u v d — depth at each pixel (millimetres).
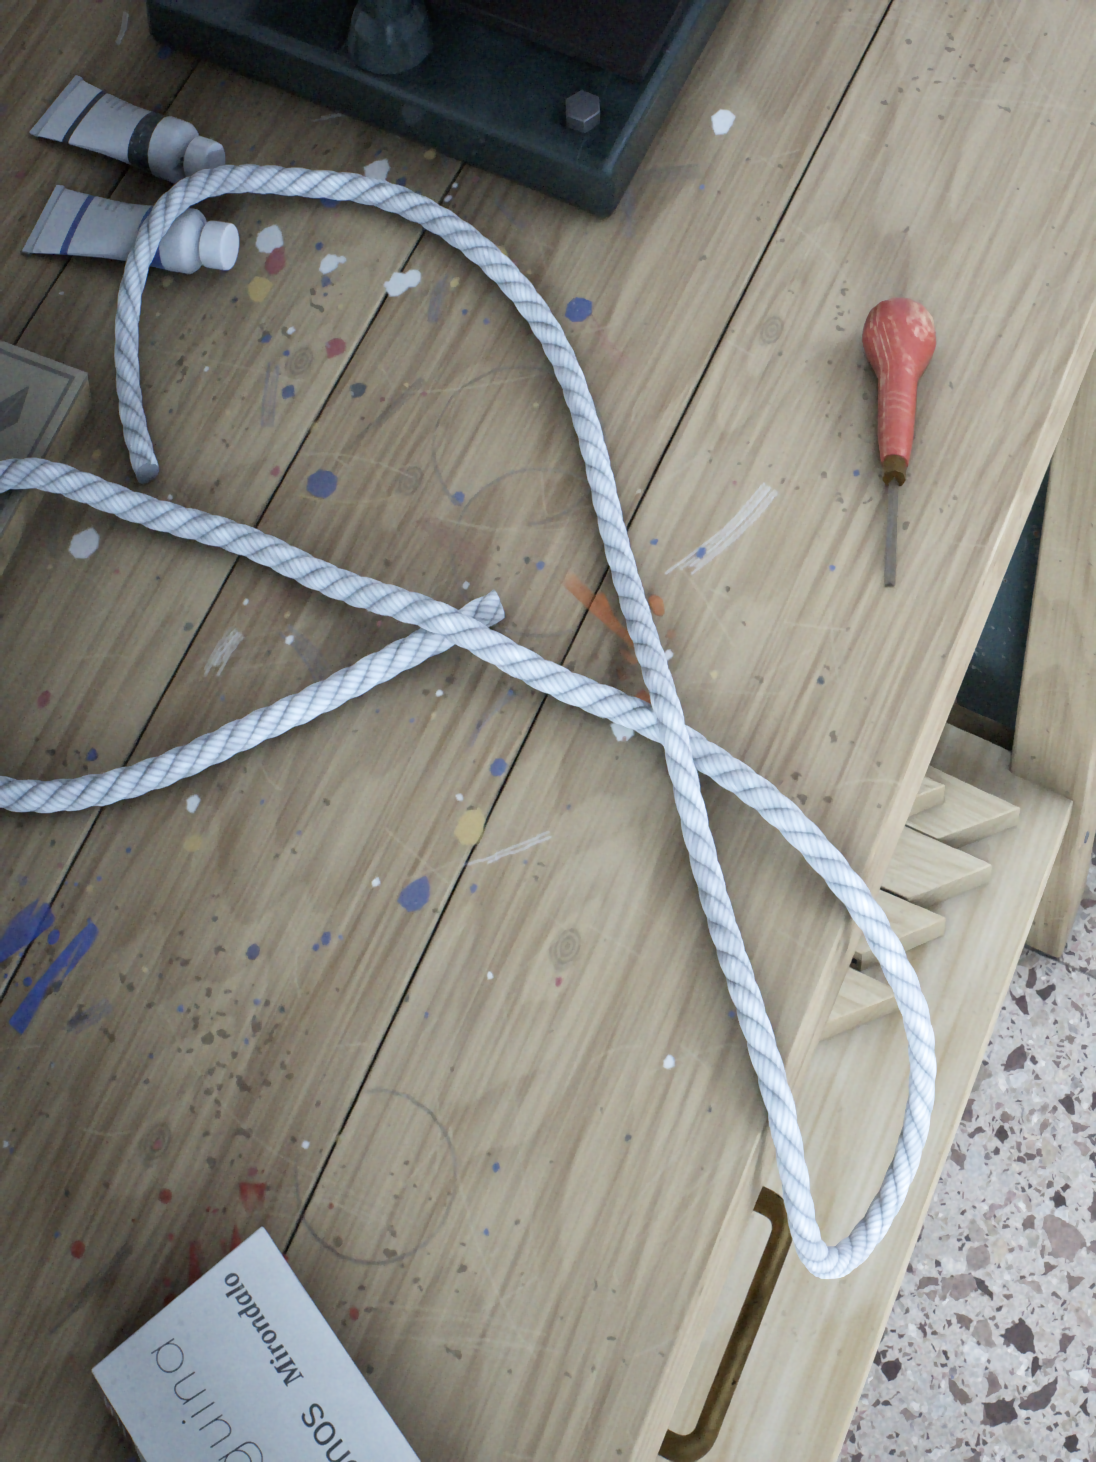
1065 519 1810
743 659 1178
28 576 1157
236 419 1209
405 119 1286
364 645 1160
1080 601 1858
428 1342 1015
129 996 1067
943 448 1245
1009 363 1273
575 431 1227
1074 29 1384
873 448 1240
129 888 1091
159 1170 1034
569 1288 1032
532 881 1115
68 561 1163
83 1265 1010
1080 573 1840
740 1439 1742
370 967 1087
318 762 1130
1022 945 1951
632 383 1244
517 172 1283
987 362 1272
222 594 1164
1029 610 2069
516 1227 1041
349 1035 1072
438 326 1247
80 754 1117
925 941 1930
